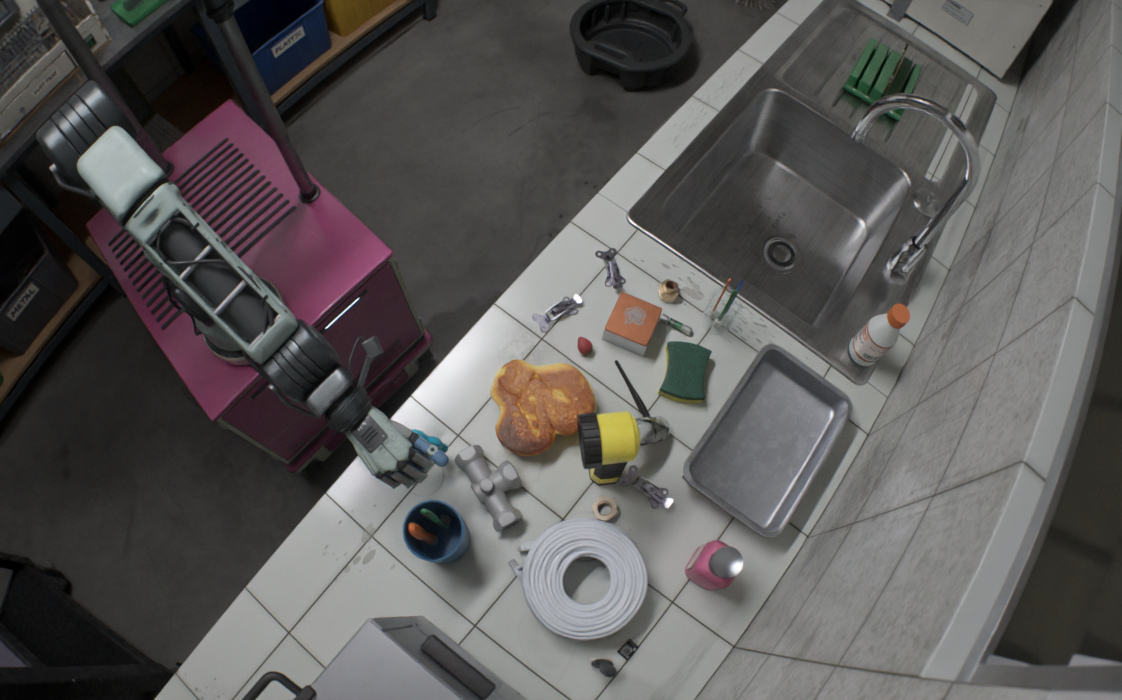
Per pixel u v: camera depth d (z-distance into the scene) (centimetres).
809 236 133.2
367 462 79.9
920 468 66.6
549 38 242.6
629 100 229.9
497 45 241.0
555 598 83.5
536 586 84.1
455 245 206.1
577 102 229.2
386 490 94.2
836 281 129.2
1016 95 129.1
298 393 76.0
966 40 128.5
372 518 92.6
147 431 181.9
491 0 252.3
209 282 69.7
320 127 225.6
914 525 58.1
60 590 145.6
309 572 89.3
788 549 91.0
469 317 196.8
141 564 166.2
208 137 147.2
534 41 241.9
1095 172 57.3
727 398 99.8
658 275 107.6
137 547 168.1
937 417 71.4
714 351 102.7
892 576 55.0
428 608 87.9
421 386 100.2
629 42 241.9
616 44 241.3
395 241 206.7
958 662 38.4
